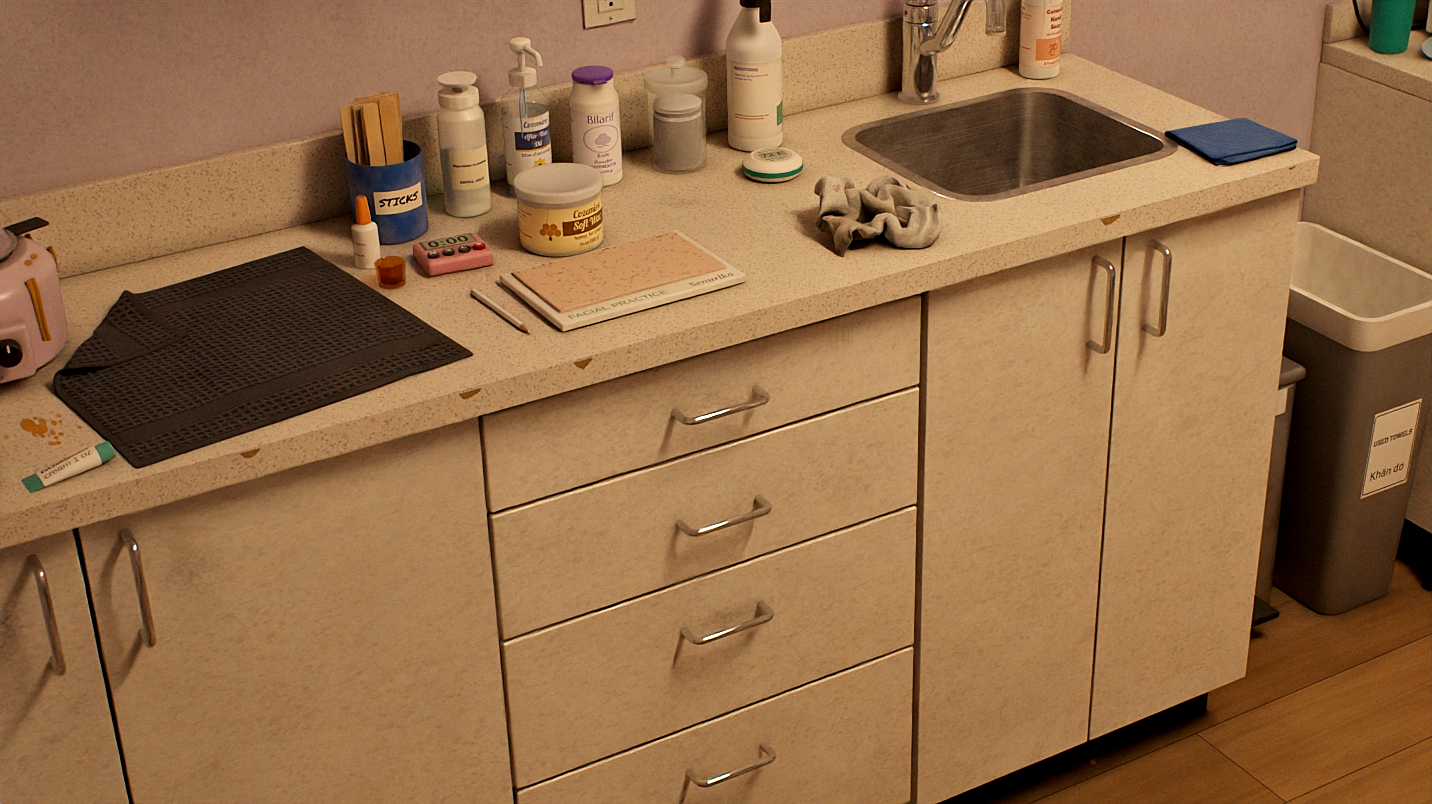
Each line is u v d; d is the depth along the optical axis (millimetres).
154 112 2220
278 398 1947
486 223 2334
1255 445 2643
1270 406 2627
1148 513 2589
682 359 2128
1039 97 2685
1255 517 2702
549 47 2433
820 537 2326
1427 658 3031
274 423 1915
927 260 2210
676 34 2515
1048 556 2525
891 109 2639
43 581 1812
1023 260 2271
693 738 2346
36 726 1904
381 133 2266
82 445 1886
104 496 1819
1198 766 2819
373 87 2339
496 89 2419
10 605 1842
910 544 2400
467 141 2307
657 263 2185
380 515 2005
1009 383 2371
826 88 2641
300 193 2327
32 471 1845
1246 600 2763
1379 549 3115
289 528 1958
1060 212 2320
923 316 2275
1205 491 2628
